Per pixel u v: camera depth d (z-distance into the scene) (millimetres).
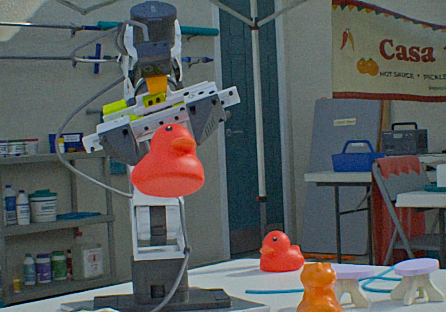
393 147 7163
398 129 7606
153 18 1261
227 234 7564
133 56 1292
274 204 8074
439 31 5532
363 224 7388
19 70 6057
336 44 5935
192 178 1141
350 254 7417
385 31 5624
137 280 1480
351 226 7453
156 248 1537
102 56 6496
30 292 5605
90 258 6023
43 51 6208
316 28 8047
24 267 5882
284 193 8161
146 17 1262
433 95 5505
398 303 1486
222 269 1941
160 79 1231
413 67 5519
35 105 6154
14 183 6016
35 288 5750
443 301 1478
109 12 6659
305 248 7686
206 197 7406
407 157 4629
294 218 8265
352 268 1491
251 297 1610
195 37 7336
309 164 7817
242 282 1768
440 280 1670
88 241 6484
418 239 4523
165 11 1280
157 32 1264
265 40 8015
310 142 8150
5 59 5972
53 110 6269
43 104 6205
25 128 6090
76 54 6425
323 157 7743
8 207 5744
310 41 8093
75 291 6332
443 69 5381
